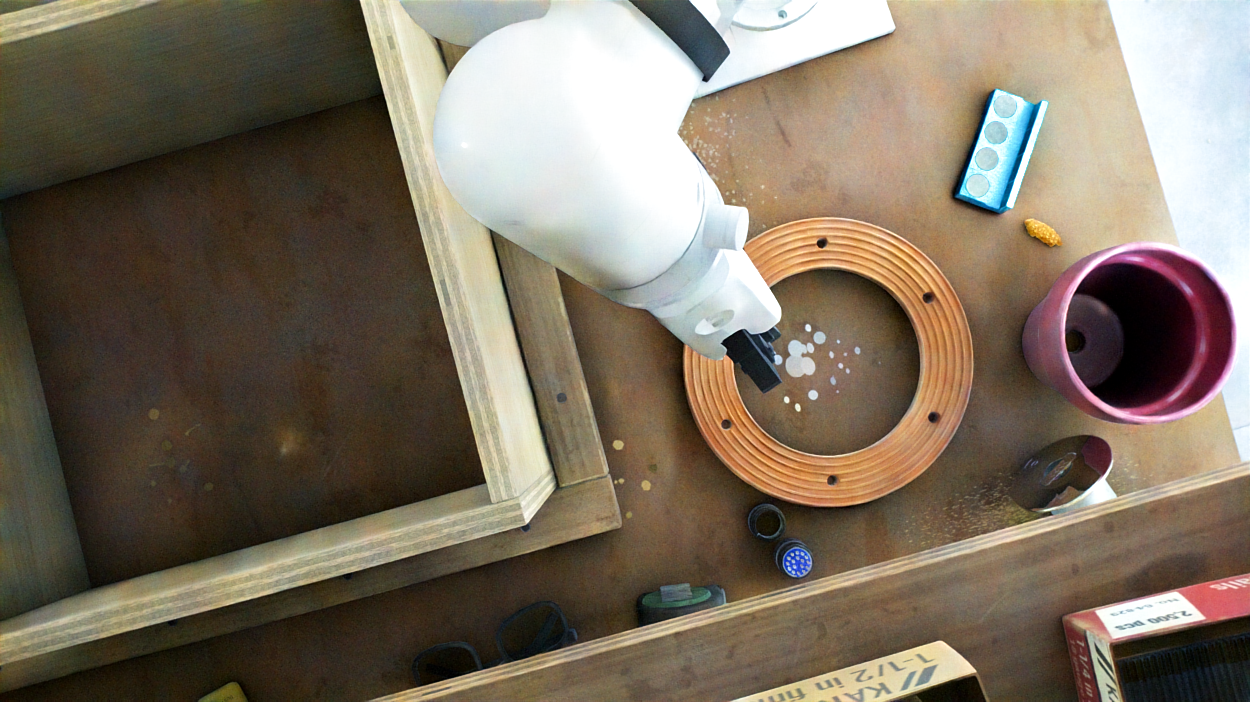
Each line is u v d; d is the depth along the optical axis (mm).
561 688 337
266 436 825
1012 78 826
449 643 790
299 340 827
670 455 818
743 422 798
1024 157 798
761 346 513
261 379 827
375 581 780
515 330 800
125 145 793
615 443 818
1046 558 336
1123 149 822
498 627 815
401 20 616
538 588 815
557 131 295
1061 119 824
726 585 813
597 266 355
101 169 831
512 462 577
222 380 827
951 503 813
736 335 477
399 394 824
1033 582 336
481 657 814
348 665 816
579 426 782
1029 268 819
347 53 735
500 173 300
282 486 823
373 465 822
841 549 813
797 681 336
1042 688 335
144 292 831
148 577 767
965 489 813
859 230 804
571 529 779
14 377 794
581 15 305
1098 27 827
